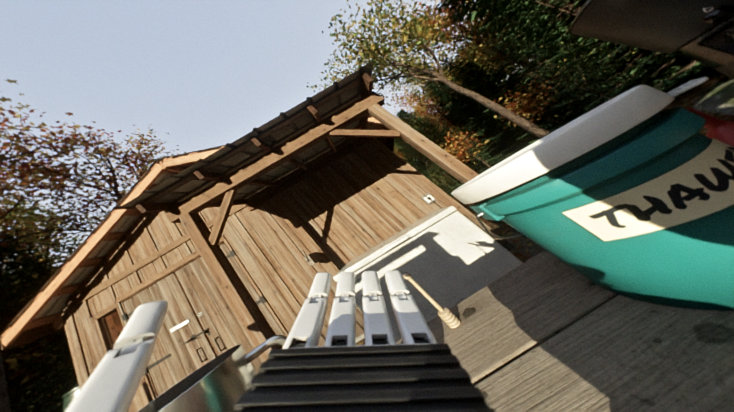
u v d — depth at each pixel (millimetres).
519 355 197
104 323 2463
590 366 155
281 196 2591
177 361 2172
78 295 2610
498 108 6130
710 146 141
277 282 2263
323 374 66
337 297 138
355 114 1512
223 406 189
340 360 73
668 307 162
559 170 164
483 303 298
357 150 2606
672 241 143
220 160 1408
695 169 136
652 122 150
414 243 1520
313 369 70
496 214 221
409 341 95
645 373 134
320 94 1360
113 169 6710
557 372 163
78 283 2661
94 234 2510
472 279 1390
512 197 190
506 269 1376
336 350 78
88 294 2565
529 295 261
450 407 55
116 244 2761
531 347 198
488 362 205
